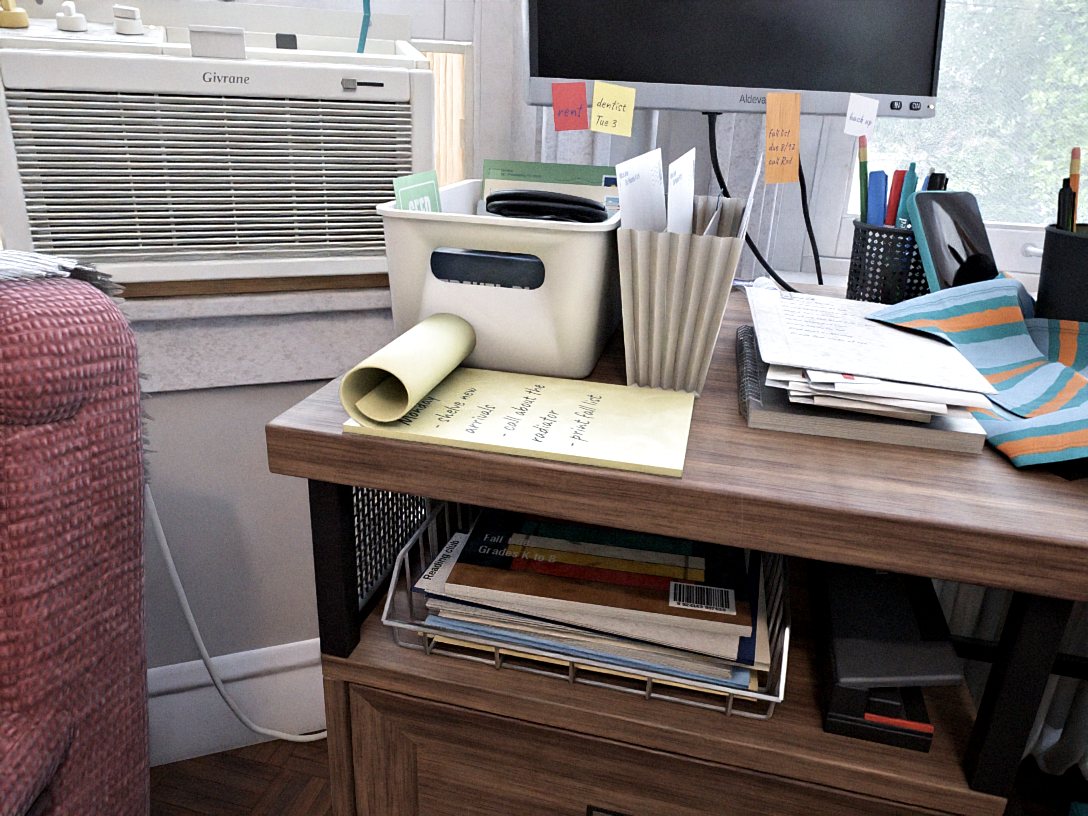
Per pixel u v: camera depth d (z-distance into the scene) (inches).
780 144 28.79
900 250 27.81
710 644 20.60
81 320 20.50
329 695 23.03
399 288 23.00
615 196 29.18
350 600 22.05
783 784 20.17
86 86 32.41
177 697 45.50
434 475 18.62
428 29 42.20
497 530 24.83
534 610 21.67
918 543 16.29
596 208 25.26
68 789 21.44
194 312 37.64
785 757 19.86
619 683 21.91
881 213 28.65
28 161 33.08
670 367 22.20
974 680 44.65
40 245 34.05
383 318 41.84
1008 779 18.53
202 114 34.21
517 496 18.26
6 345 18.36
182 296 37.84
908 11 29.88
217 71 33.79
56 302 20.02
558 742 21.59
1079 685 41.17
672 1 26.01
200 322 38.79
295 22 39.50
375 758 23.59
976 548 16.03
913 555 16.40
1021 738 18.09
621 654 21.61
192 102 34.12
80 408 20.73
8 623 19.36
